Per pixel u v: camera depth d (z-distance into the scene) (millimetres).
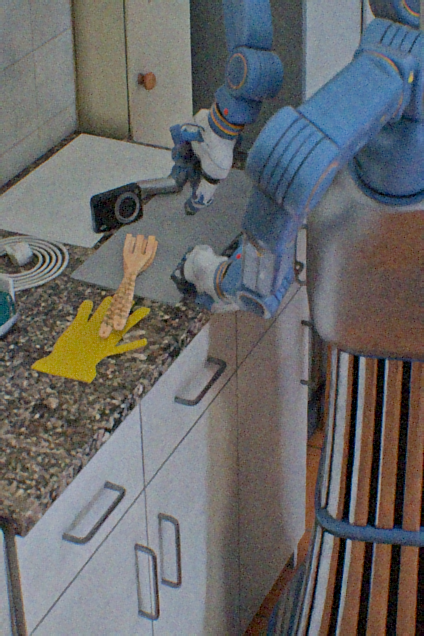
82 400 1949
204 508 2365
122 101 2759
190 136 1986
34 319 2150
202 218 2432
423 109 1793
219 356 2307
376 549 2221
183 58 2941
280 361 2608
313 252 2006
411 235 1915
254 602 2719
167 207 2474
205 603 2454
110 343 2077
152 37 2785
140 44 2740
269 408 2595
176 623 2336
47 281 2250
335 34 3149
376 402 2122
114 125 2794
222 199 2497
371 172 1889
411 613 2256
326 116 1595
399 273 1954
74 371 2012
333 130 1583
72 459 1827
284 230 1609
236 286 1845
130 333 2105
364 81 1673
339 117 1604
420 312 1976
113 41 2709
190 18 3000
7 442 1864
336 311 2010
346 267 1971
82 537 1932
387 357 2064
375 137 1858
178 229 2397
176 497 2237
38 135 2673
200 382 2248
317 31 3030
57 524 1852
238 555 2577
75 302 2193
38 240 2383
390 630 2302
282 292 1841
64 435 1875
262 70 1909
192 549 2346
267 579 2772
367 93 1659
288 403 2698
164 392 2117
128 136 2789
